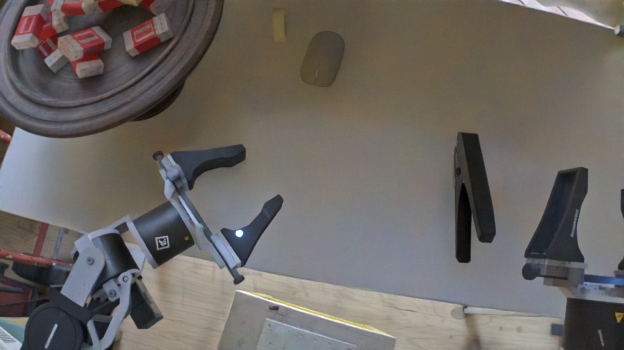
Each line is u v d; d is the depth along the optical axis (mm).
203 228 409
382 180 593
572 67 654
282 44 668
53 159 609
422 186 589
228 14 689
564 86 642
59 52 465
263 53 662
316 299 1306
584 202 578
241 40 671
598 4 655
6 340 781
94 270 353
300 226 573
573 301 302
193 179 454
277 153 607
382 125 620
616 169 594
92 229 573
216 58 661
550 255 279
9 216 1397
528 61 656
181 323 1283
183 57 459
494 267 551
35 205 585
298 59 658
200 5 484
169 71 453
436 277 548
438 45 665
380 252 560
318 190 589
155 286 1320
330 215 577
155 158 454
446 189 587
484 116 624
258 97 637
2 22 488
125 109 438
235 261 409
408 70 650
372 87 640
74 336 327
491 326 1269
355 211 579
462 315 1283
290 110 629
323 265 556
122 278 362
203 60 660
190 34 470
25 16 450
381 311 1292
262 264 557
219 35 675
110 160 607
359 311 1293
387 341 827
